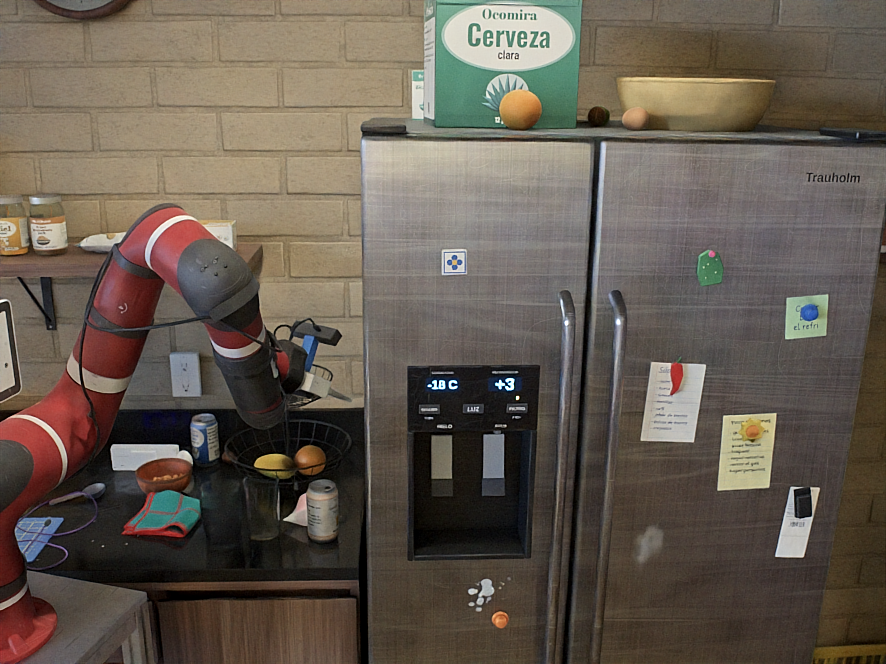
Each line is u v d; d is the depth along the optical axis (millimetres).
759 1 2011
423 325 1456
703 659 1685
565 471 1482
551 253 1432
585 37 2015
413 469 1529
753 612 1659
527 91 1481
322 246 2124
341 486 2023
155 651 1716
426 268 1428
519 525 1661
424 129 1483
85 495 1926
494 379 1487
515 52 1519
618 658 1672
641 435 1536
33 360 2169
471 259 1428
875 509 2425
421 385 1483
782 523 1605
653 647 1670
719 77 2057
